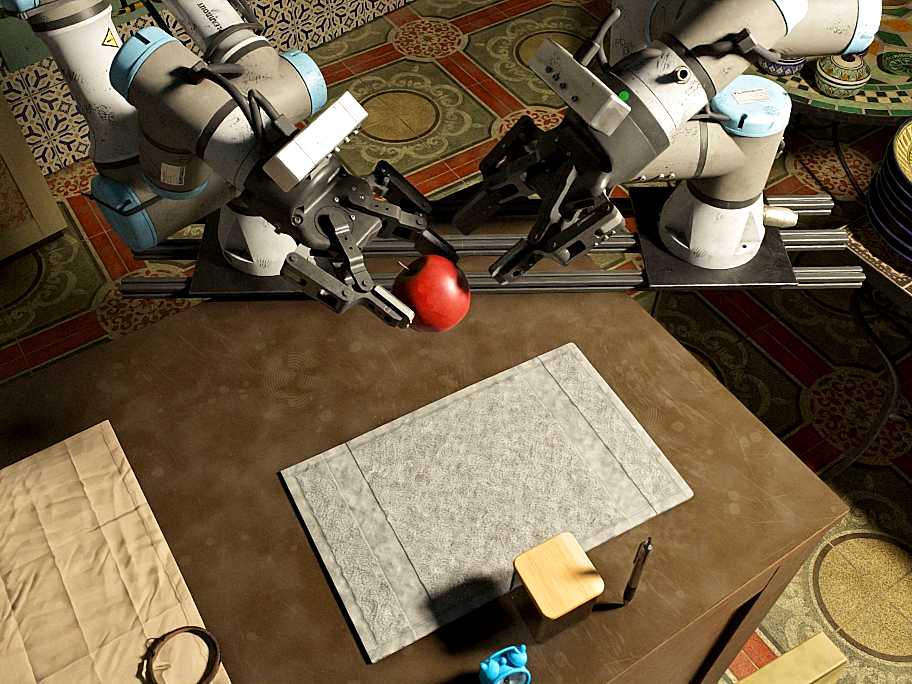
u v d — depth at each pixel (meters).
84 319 2.290
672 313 2.302
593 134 0.638
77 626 0.804
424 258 0.693
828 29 0.714
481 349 1.013
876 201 1.463
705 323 2.280
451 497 0.885
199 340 1.022
